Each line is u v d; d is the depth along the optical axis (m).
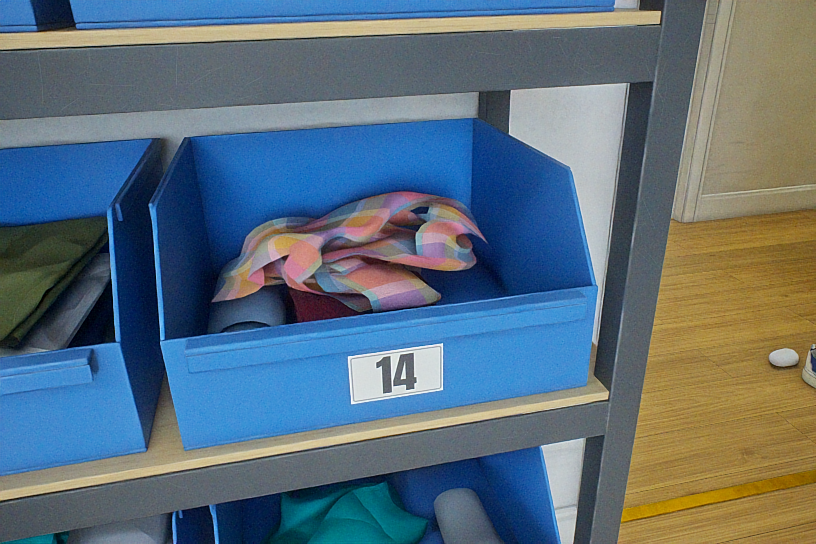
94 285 0.667
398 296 0.583
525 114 0.917
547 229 0.635
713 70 2.889
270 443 0.531
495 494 0.909
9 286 0.566
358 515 0.790
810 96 3.087
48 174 0.745
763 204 3.274
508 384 0.572
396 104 0.868
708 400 1.824
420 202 0.715
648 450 1.633
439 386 0.555
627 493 1.495
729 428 1.706
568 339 0.567
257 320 0.611
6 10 0.370
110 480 0.504
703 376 1.937
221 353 0.474
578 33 0.437
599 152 0.970
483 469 0.954
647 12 0.445
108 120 0.794
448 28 0.419
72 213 0.770
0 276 0.593
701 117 2.978
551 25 0.433
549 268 0.641
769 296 2.425
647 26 0.446
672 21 0.448
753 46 2.907
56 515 0.502
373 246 0.662
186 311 0.592
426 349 0.536
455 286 0.798
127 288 0.524
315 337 0.487
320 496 0.857
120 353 0.483
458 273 0.834
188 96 0.397
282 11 0.412
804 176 3.279
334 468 0.547
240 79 0.400
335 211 0.722
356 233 0.630
